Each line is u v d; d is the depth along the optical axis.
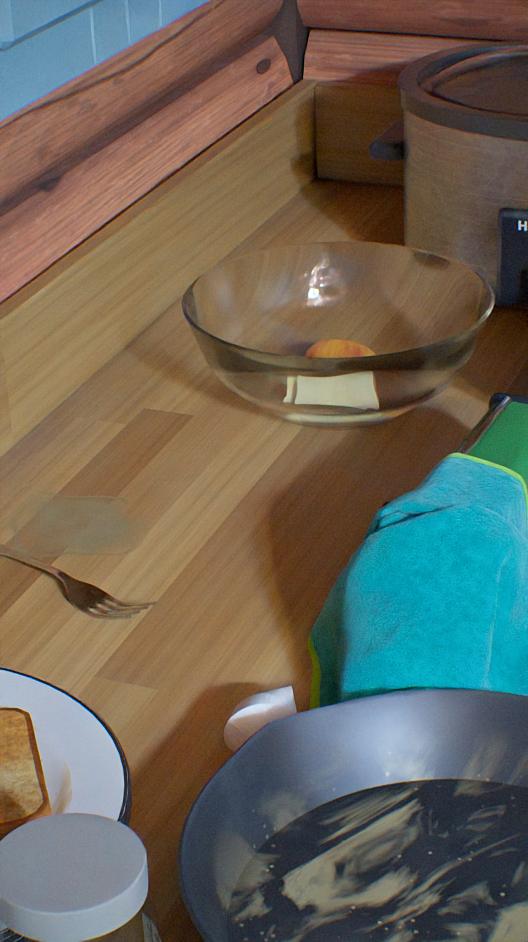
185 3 0.810
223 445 1.328
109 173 1.499
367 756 0.955
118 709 1.038
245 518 1.231
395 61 1.796
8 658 1.089
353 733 0.951
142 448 1.328
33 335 1.337
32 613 1.133
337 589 1.047
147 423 1.365
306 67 1.830
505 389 1.396
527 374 1.419
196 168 1.581
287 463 1.300
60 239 1.420
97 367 1.445
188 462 1.306
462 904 0.873
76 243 1.441
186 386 1.420
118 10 0.750
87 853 0.763
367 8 1.778
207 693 1.049
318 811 0.941
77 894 0.740
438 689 0.957
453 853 0.907
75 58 0.721
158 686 1.057
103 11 0.737
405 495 1.049
